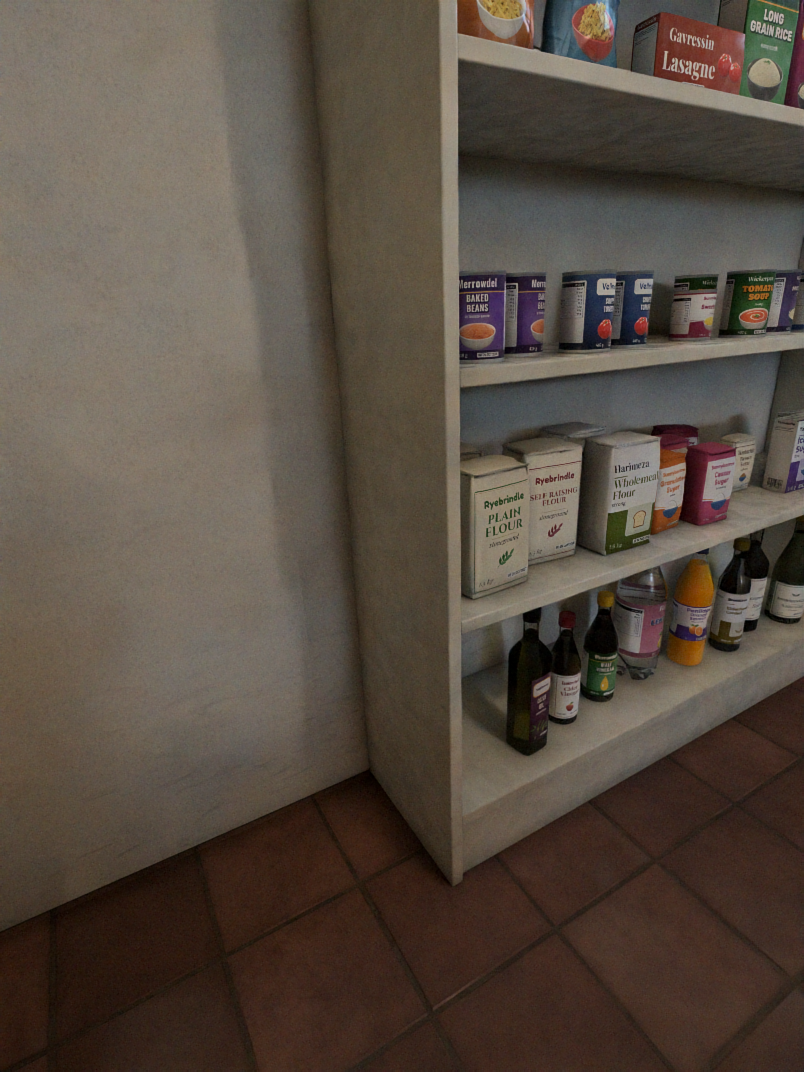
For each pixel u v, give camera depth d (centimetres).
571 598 139.7
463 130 79.7
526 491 85.2
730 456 108.4
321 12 73.5
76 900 97.2
